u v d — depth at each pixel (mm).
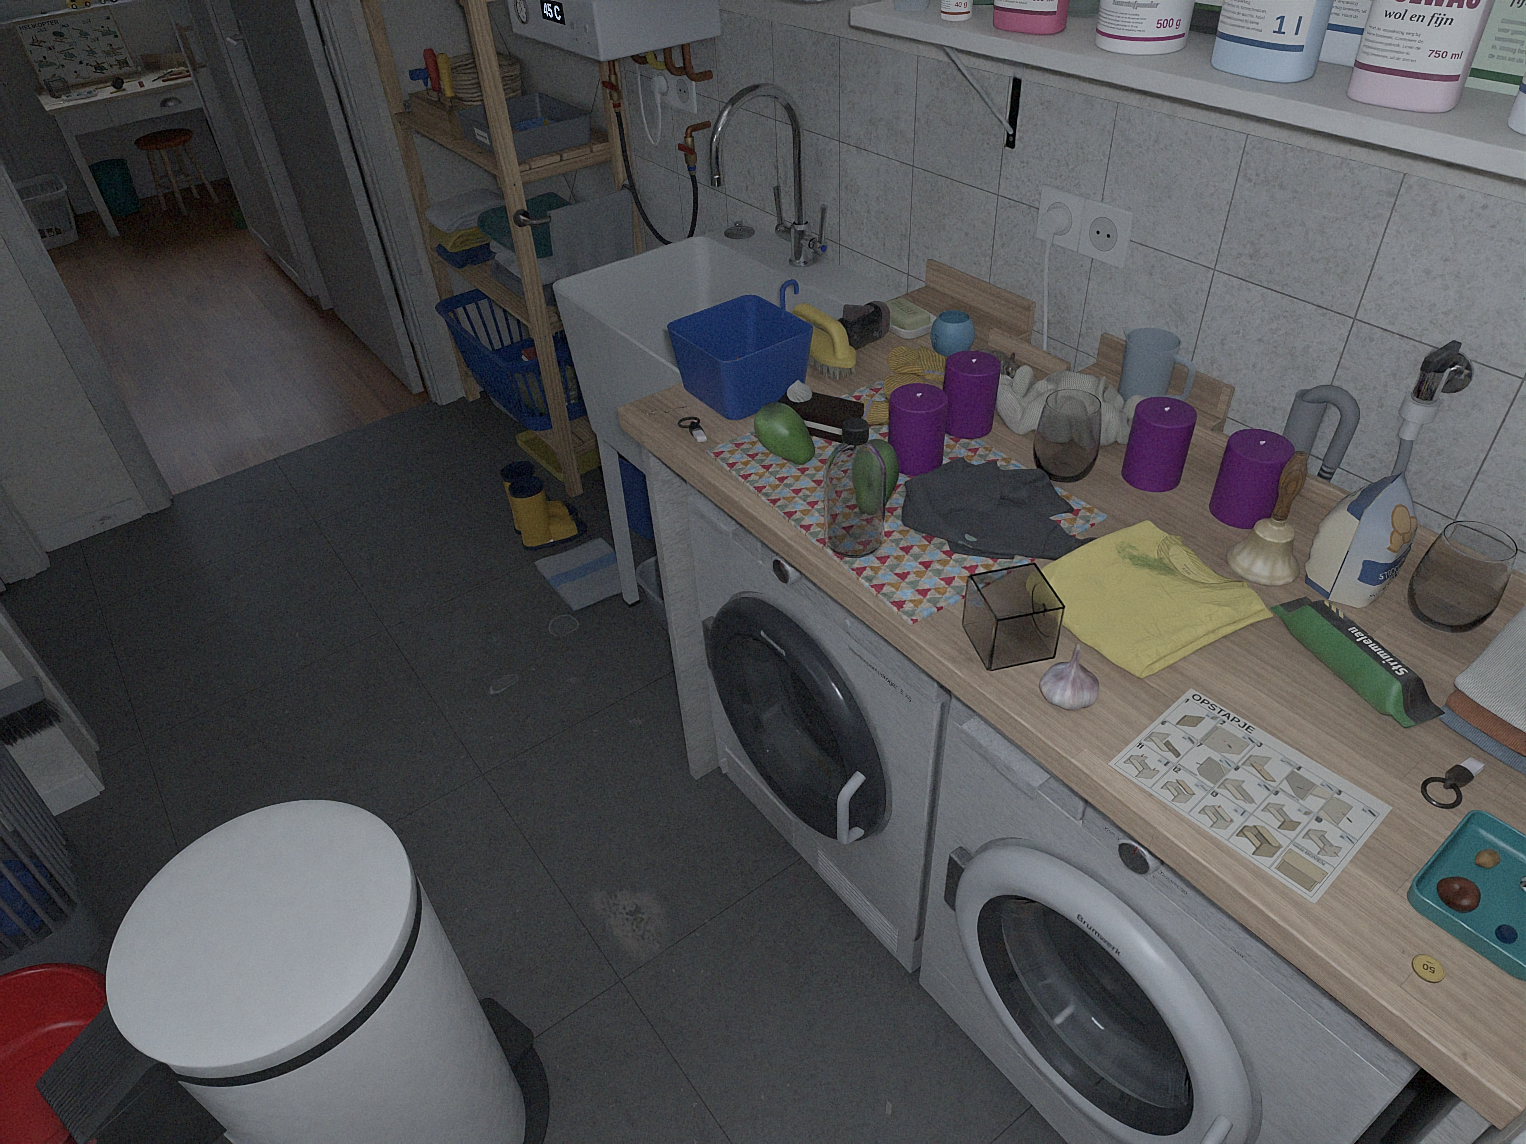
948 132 1638
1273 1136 1096
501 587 2665
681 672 1924
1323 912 841
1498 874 853
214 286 4352
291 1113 1112
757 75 1977
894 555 1230
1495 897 837
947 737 1311
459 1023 1310
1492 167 837
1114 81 1092
